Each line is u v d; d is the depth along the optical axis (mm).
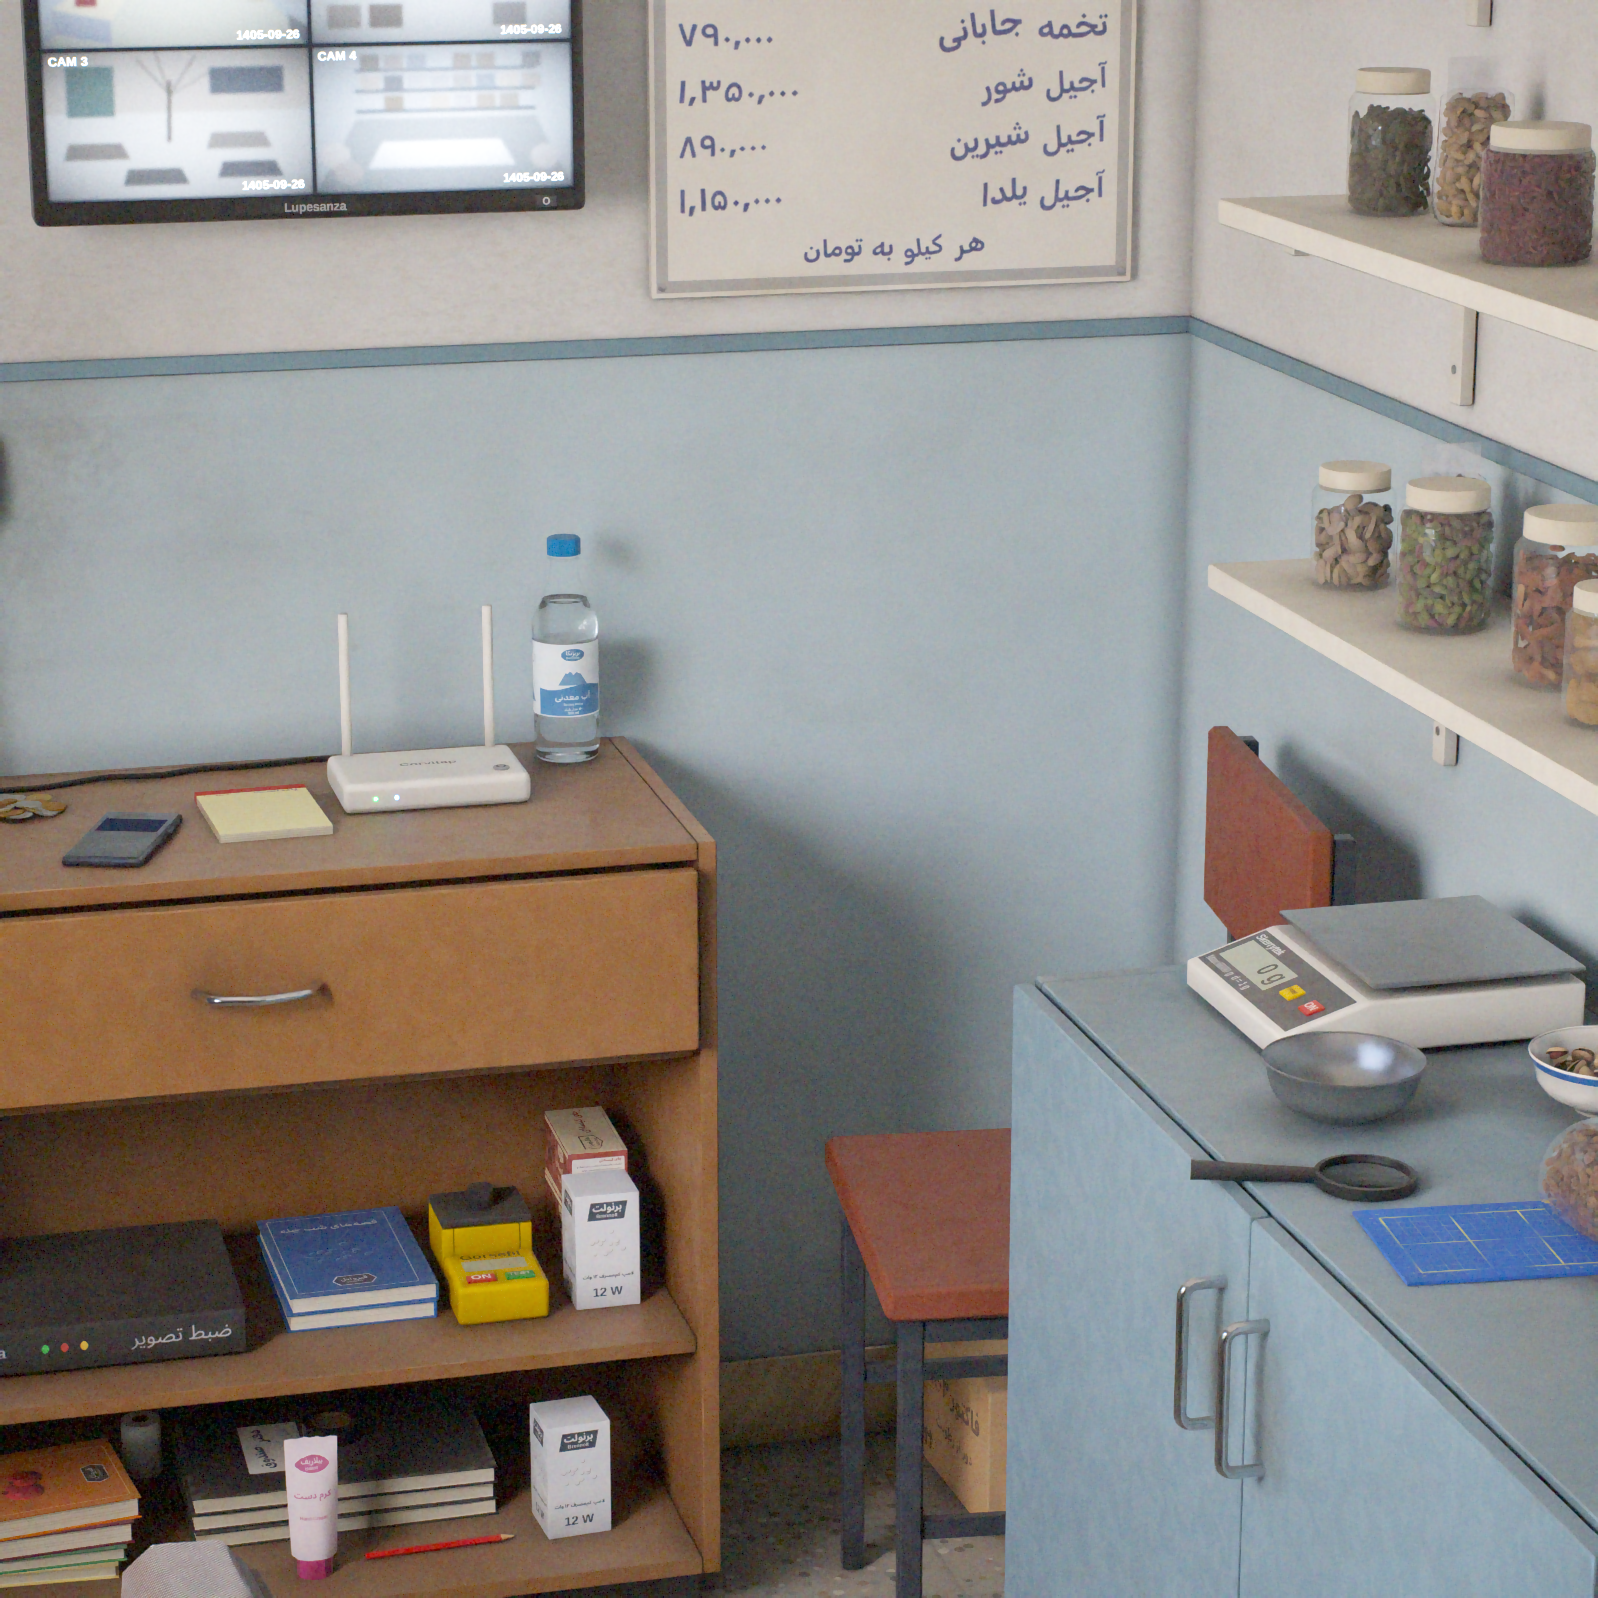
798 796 4035
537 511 3886
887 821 4067
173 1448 3975
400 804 3686
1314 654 3742
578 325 3848
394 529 3853
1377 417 3555
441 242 3792
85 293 3718
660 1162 3852
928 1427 4164
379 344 3802
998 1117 4188
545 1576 3745
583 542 3906
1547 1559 2305
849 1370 3866
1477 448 3337
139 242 3718
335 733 3892
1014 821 4104
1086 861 4137
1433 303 3418
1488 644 3131
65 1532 3726
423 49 3644
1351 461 3347
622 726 3966
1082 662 4077
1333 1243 2697
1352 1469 2597
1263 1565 2775
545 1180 3989
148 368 3746
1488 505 3153
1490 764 3368
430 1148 4021
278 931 3489
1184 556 4074
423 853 3555
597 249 3833
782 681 3998
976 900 4116
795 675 4000
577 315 3845
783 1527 4019
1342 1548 2624
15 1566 3722
